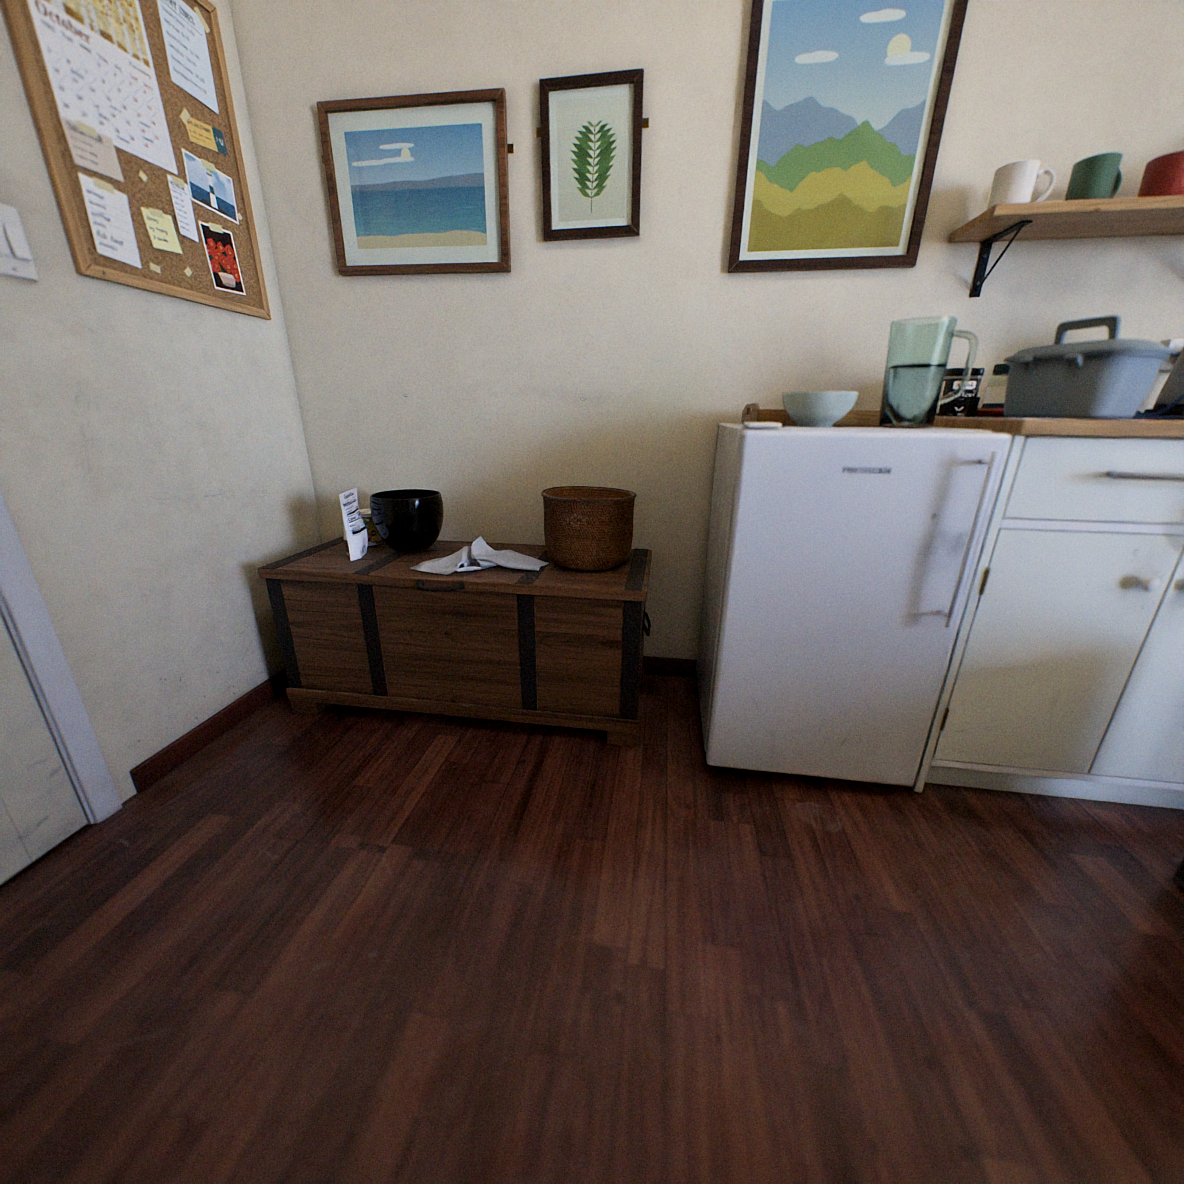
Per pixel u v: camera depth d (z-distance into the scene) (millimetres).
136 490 1166
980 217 1129
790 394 1048
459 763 1318
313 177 1428
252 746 1378
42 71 944
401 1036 742
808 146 1233
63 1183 599
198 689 1356
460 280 1459
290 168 1430
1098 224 1128
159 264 1178
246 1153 624
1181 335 1251
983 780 1237
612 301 1418
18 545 947
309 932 889
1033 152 1180
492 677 1389
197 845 1064
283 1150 627
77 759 1069
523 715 1406
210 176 1290
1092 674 1073
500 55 1272
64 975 818
